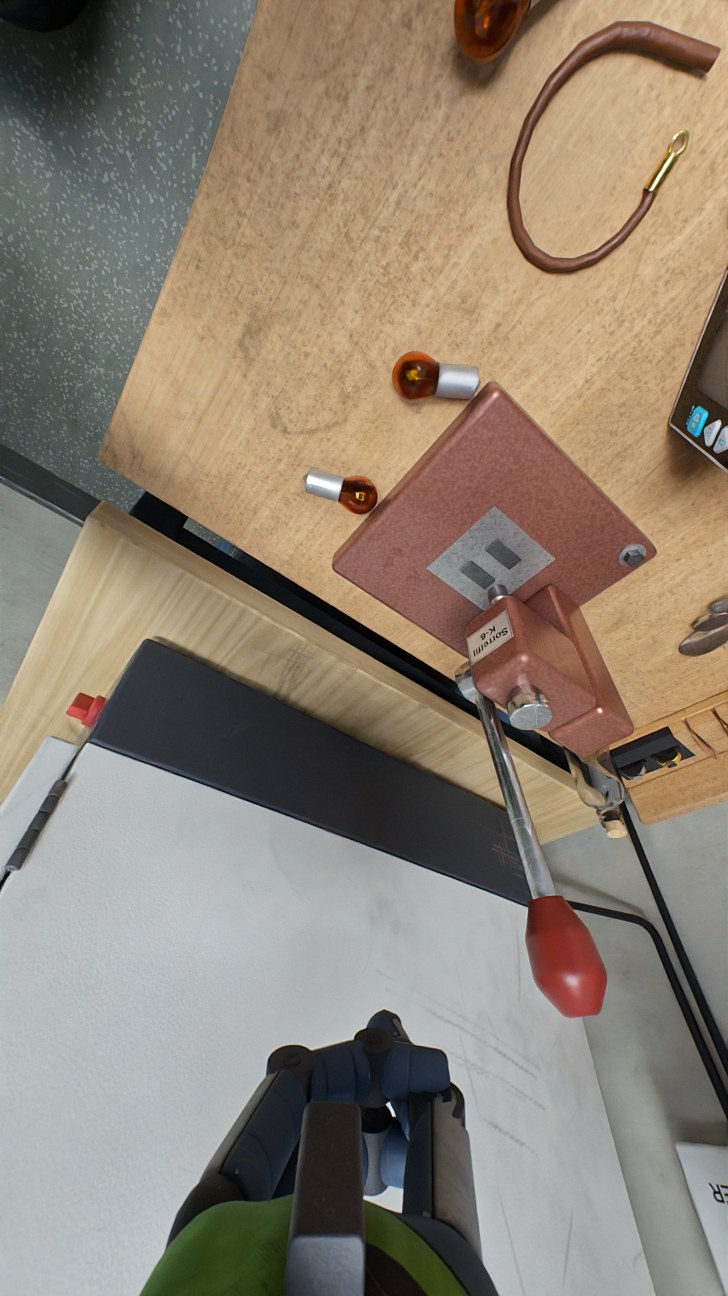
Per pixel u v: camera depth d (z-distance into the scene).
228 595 0.343
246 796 0.332
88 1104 0.209
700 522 0.313
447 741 0.457
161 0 0.685
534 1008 0.392
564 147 0.201
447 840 0.436
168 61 0.715
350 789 0.396
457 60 0.188
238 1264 0.109
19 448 1.099
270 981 0.277
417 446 0.284
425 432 0.278
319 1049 0.184
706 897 0.471
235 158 0.206
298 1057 0.178
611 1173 0.357
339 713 0.432
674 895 0.491
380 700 0.418
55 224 0.834
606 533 0.298
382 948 0.334
